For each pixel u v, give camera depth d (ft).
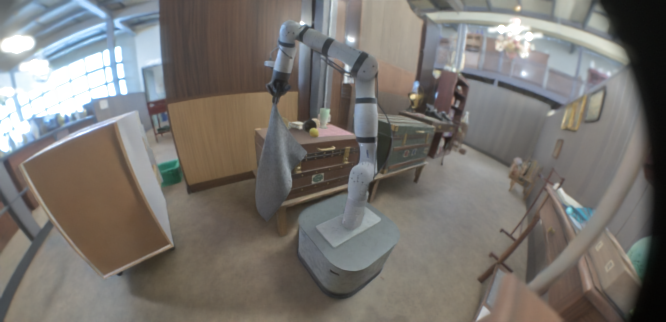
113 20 4.675
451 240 3.708
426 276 2.919
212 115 4.158
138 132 2.683
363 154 2.281
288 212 4.513
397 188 5.812
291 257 3.358
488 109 11.137
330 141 3.176
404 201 5.155
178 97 3.442
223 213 4.308
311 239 2.553
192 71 3.291
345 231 2.671
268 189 3.087
